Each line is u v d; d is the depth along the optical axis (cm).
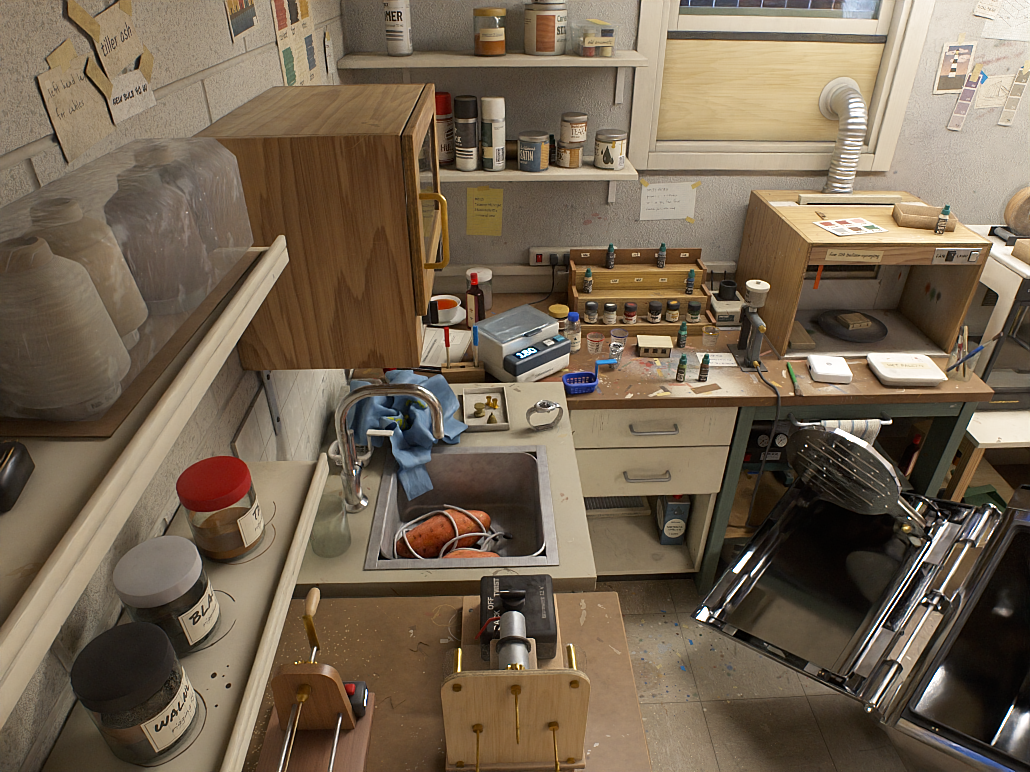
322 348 99.3
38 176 55.0
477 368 174.0
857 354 186.1
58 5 57.2
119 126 67.5
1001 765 119.0
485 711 77.4
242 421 100.4
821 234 171.5
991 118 196.1
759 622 178.3
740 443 182.7
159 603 57.6
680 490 191.4
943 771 131.8
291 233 89.5
